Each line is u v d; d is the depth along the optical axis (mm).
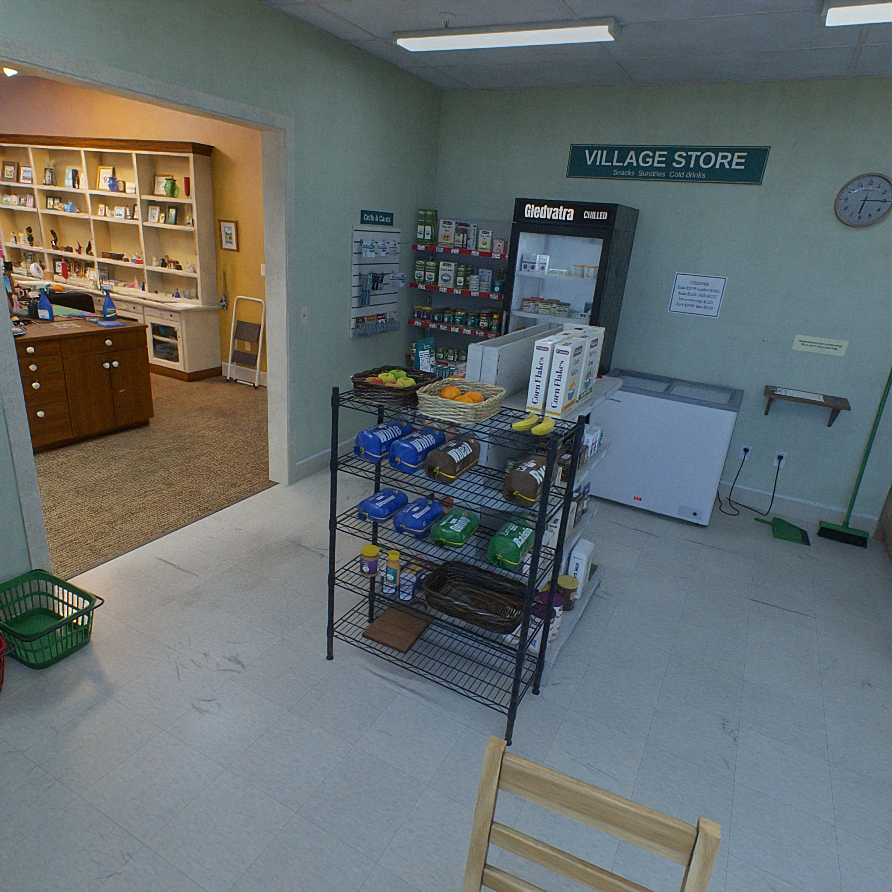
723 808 2076
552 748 2248
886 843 2014
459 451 2170
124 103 6380
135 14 2596
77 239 7312
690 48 3281
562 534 2244
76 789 1953
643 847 1062
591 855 1880
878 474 4077
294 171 3565
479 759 2175
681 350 4443
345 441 4681
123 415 4827
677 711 2479
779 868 1898
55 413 4354
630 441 4126
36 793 1932
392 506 2395
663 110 4098
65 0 2360
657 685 2612
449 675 2562
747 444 4404
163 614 2792
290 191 3573
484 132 4696
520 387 2561
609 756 2236
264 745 2159
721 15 2782
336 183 3932
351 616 2884
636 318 4531
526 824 1956
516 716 2379
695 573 3525
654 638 2917
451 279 4754
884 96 3568
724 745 2334
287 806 1948
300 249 3779
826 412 4120
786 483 4353
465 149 4802
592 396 2566
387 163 4360
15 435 2538
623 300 4540
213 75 2979
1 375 2439
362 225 4270
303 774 2061
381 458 2278
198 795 1962
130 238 6875
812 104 3727
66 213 6966
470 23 3161
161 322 6350
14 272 7525
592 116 4310
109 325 4607
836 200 3757
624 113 4211
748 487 4465
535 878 1800
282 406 4013
